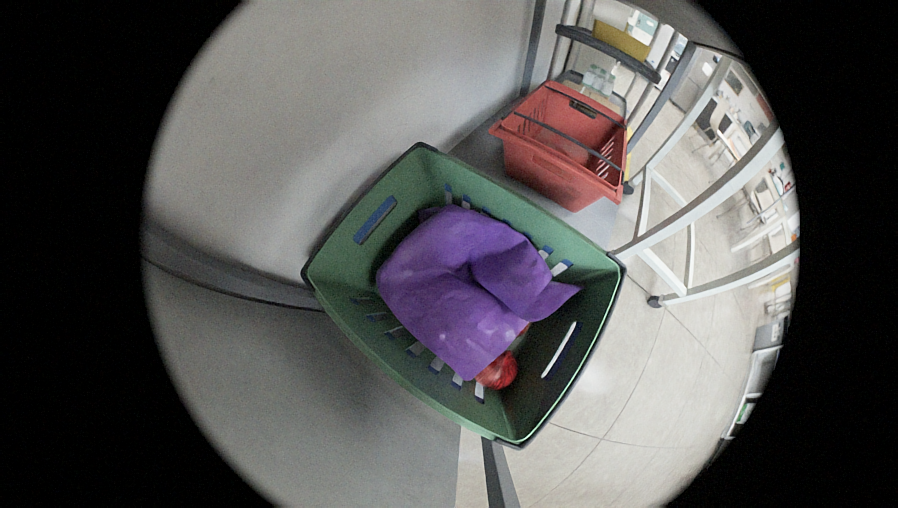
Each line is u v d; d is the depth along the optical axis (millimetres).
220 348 76
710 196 174
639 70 335
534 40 435
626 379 451
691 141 1129
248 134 117
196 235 81
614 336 519
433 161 310
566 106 510
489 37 353
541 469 334
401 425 245
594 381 466
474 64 402
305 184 253
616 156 374
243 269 186
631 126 983
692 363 407
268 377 125
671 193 527
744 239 460
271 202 205
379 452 149
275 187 201
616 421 384
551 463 343
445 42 282
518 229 312
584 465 313
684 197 764
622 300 565
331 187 309
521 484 306
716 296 515
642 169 577
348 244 277
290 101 147
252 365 113
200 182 70
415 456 179
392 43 207
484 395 242
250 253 194
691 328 481
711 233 673
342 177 320
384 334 245
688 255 425
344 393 231
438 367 345
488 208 324
